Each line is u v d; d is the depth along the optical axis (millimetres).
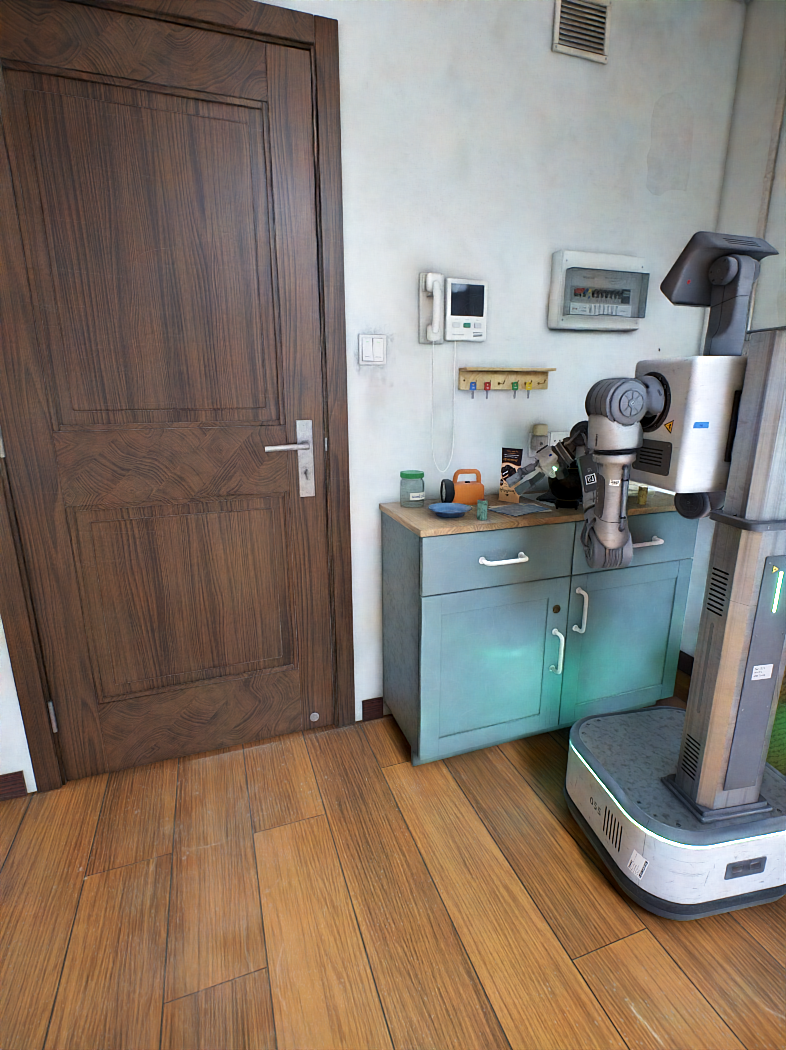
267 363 1506
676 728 1419
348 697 1827
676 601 1782
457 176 1549
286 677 1746
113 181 1281
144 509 1487
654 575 1719
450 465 1764
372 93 1422
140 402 1413
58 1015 1000
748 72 1745
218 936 1143
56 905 1213
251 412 1522
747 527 971
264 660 1718
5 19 1148
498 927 1159
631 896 1182
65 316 1313
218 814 1470
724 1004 1013
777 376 922
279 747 1743
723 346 1072
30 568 1415
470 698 1587
